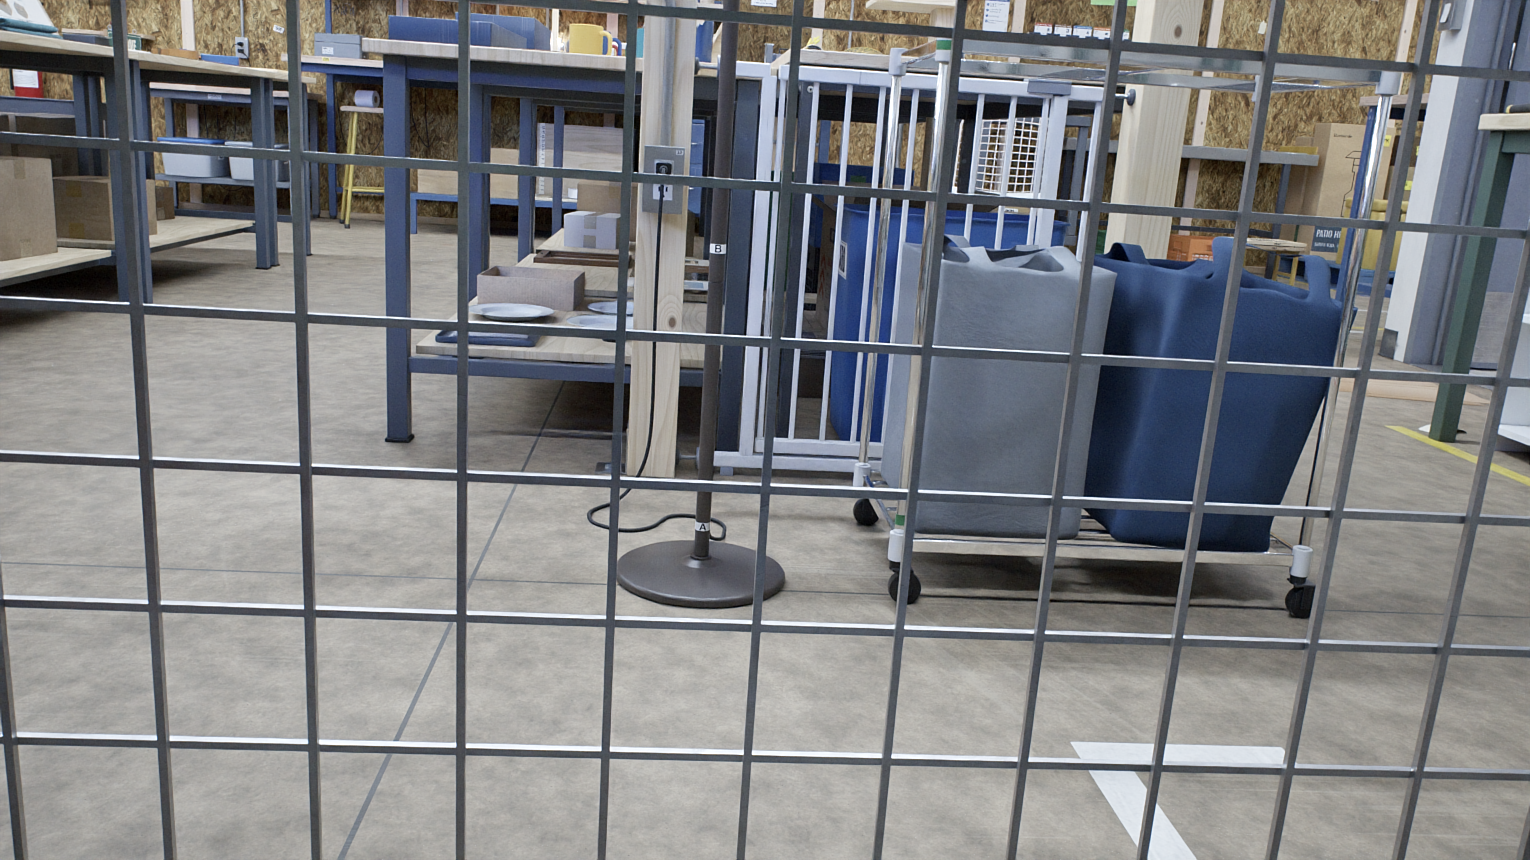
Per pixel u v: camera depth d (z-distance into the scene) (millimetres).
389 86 2203
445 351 2382
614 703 1349
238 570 1660
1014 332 1638
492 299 2928
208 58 4530
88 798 1100
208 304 3833
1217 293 1662
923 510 1703
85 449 2180
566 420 2633
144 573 1629
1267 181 7576
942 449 1681
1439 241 4153
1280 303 1657
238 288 4207
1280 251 6829
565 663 1442
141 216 3614
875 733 1321
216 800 1110
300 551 1749
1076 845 1131
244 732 1234
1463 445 2989
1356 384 405
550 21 7051
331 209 7131
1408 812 446
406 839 1070
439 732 1260
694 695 1382
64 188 3703
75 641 1413
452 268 5172
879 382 2551
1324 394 1689
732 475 2286
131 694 1297
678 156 2059
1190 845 1143
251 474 2098
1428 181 4212
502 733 1267
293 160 362
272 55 6993
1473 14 3997
